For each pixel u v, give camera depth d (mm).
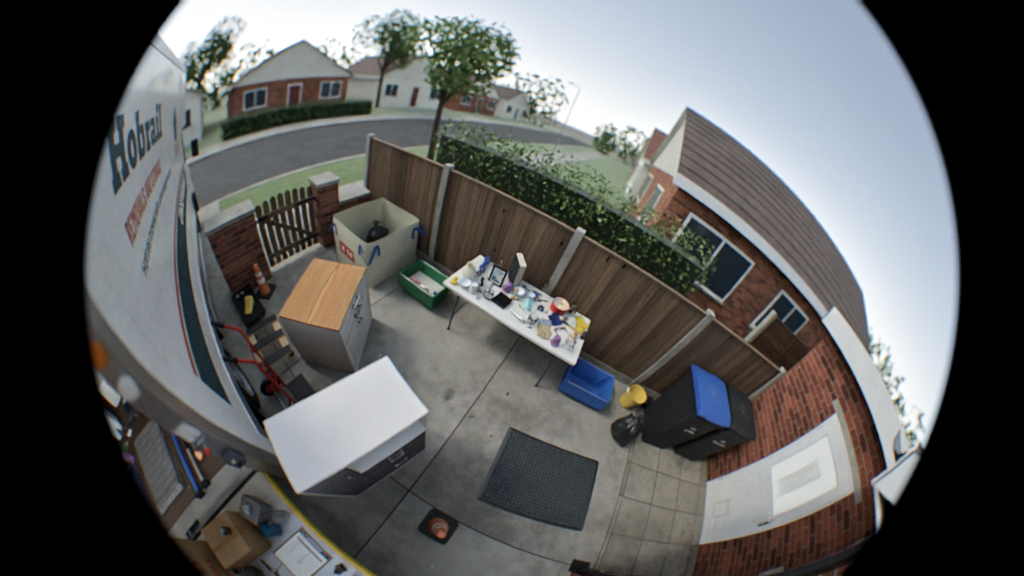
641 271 2288
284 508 473
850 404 653
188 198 1030
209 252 1818
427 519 1259
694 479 2037
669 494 1860
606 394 2613
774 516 719
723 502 1494
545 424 2338
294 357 1790
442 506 1407
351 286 1889
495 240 2878
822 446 754
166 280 335
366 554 806
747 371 2149
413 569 855
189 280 693
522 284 2805
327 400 854
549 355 3089
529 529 1422
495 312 2348
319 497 1003
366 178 3323
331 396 878
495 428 2150
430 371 2385
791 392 1602
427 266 3157
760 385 2113
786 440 1279
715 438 1902
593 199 3778
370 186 3408
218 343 873
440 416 2060
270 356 1537
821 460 661
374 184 3346
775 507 801
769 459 1343
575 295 2767
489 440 2034
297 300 1539
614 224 3723
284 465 519
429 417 2011
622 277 2425
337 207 2891
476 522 1376
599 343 2938
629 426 2245
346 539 834
